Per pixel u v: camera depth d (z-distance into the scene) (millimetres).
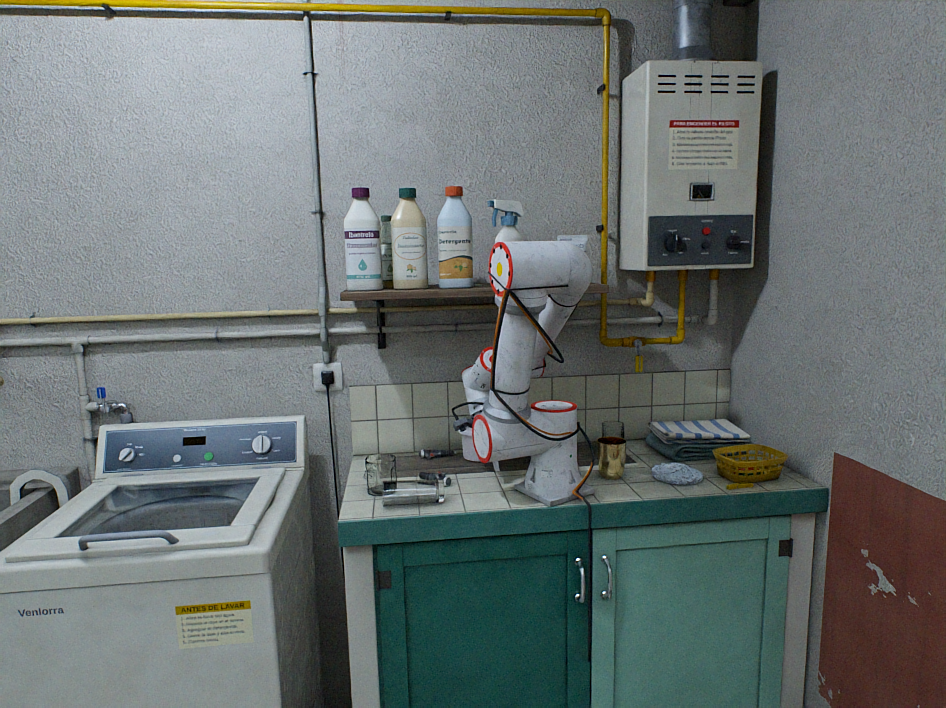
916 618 1333
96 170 1741
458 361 1942
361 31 1765
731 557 1613
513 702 1604
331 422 1926
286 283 1847
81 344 1782
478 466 1811
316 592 1915
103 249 1774
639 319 1960
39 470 1665
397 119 1812
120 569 1256
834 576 1586
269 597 1306
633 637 1616
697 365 2036
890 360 1377
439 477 1663
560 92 1853
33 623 1257
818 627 1658
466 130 1839
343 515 1491
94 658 1282
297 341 1876
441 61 1802
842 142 1497
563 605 1579
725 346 2037
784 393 1764
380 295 1587
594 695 1620
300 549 1665
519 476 1725
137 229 1776
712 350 2034
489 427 1468
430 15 1779
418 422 1945
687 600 1617
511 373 1413
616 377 1997
